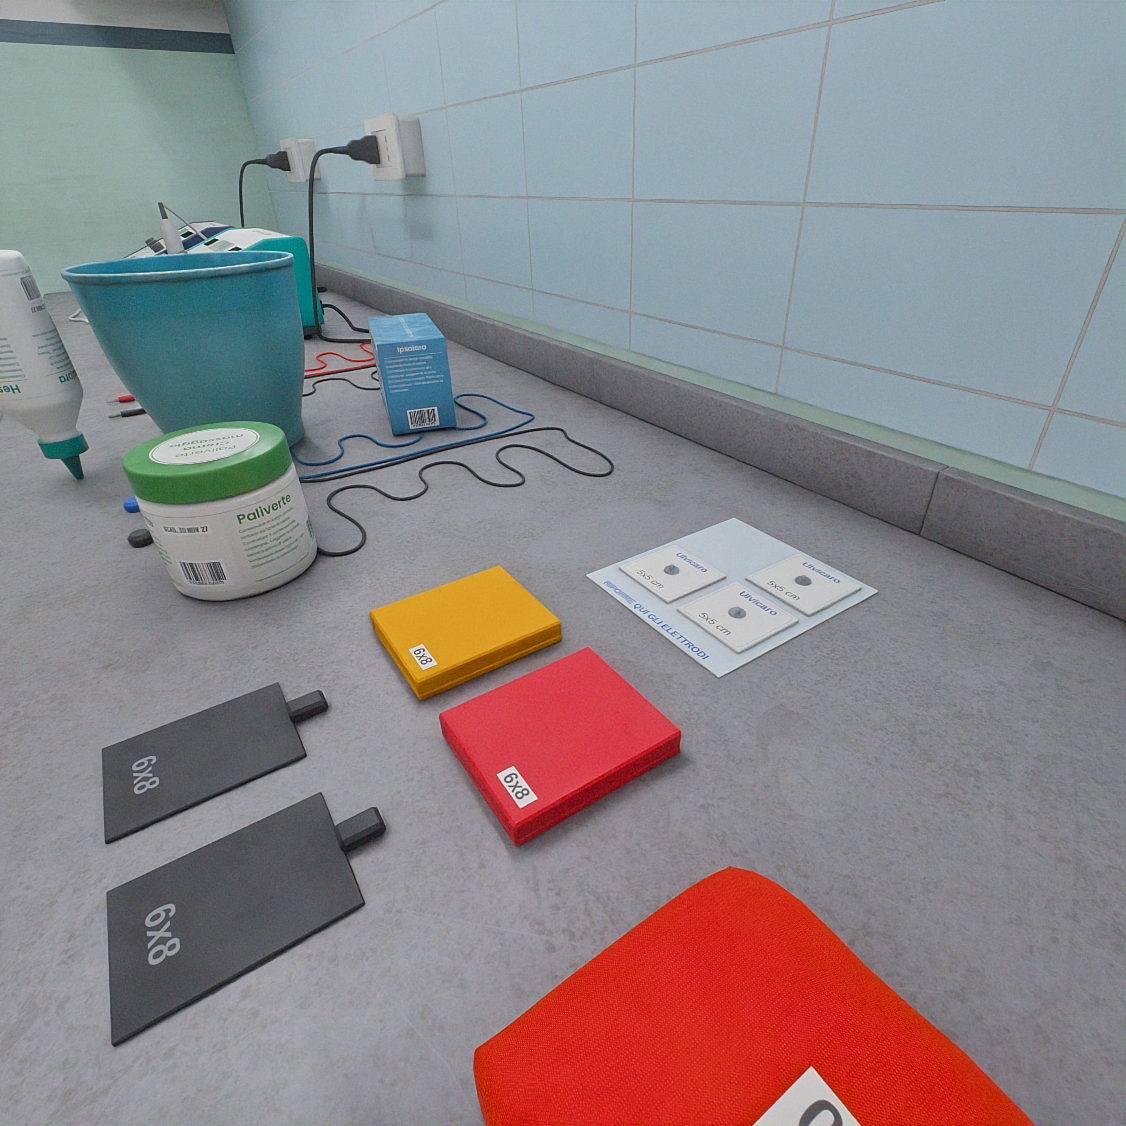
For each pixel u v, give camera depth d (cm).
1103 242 32.6
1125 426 34.2
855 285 44.3
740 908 18.5
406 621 35.5
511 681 31.1
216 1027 20.0
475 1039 19.5
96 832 26.1
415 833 25.6
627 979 17.1
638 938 18.4
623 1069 14.9
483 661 33.2
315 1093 18.5
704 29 47.8
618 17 54.2
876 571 41.0
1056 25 31.4
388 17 87.9
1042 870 23.6
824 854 24.4
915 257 40.4
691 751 28.8
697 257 55.4
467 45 74.2
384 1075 18.8
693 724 30.2
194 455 37.7
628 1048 15.3
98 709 32.3
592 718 28.8
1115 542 34.9
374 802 27.0
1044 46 32.1
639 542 45.1
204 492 36.2
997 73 34.0
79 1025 20.1
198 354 51.8
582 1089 14.7
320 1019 20.1
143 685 33.7
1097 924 21.9
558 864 24.3
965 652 34.0
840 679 32.5
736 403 55.1
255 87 154.6
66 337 112.6
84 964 21.7
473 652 33.0
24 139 147.2
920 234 39.7
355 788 27.6
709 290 55.5
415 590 40.7
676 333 60.6
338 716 31.4
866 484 46.8
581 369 73.0
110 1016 20.2
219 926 22.5
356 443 63.5
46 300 150.4
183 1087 18.7
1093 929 21.7
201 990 20.7
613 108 58.1
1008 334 37.5
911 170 39.0
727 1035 15.2
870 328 44.4
